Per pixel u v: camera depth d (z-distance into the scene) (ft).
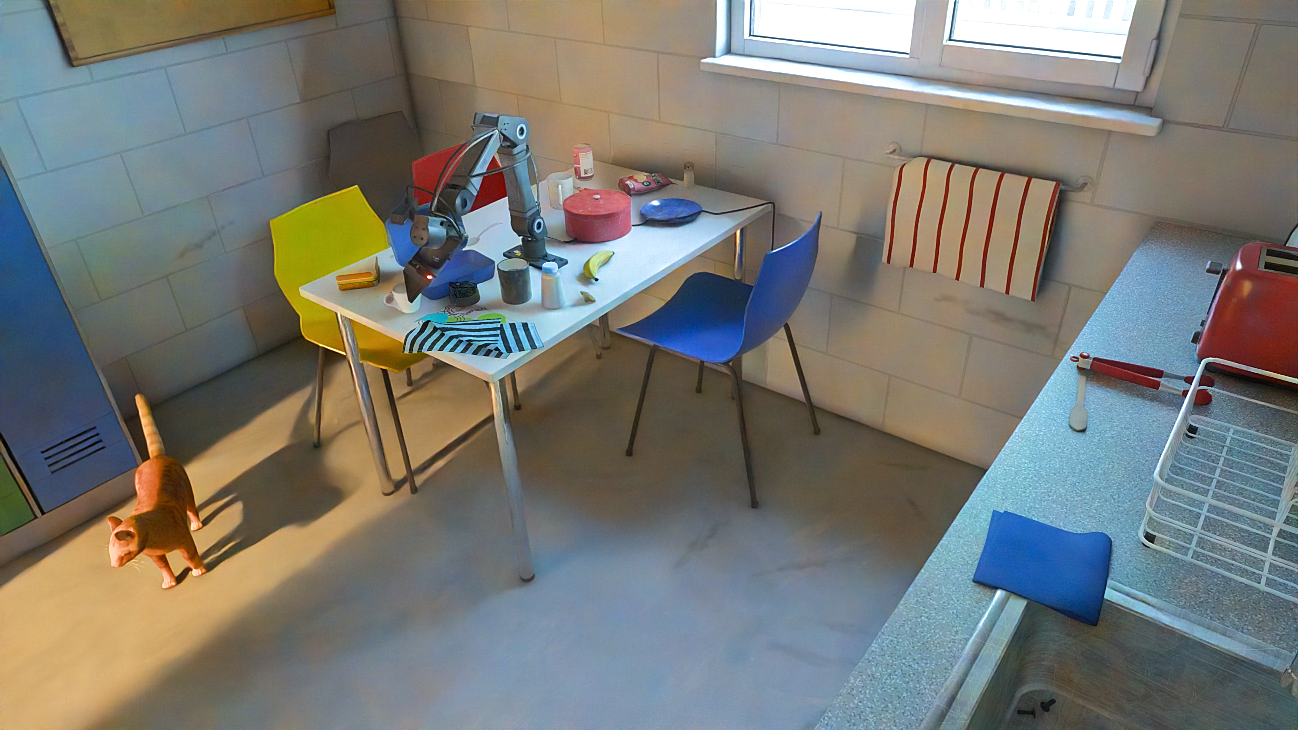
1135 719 3.591
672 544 8.010
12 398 7.731
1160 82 6.312
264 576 7.859
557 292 6.930
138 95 9.136
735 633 7.108
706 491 8.625
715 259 9.741
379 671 6.919
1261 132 6.069
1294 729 3.193
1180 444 4.295
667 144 9.432
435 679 6.834
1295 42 5.735
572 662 6.923
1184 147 6.402
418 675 6.872
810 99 8.123
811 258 8.004
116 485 8.726
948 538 3.802
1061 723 3.630
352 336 7.765
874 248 8.409
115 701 6.771
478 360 6.353
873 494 8.493
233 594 7.685
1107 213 6.940
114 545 6.842
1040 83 7.046
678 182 9.327
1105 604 3.474
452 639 7.165
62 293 7.786
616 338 11.256
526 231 7.466
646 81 9.226
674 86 9.028
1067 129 6.846
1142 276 5.827
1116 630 3.488
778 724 6.380
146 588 7.787
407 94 11.801
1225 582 3.530
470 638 7.167
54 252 8.960
